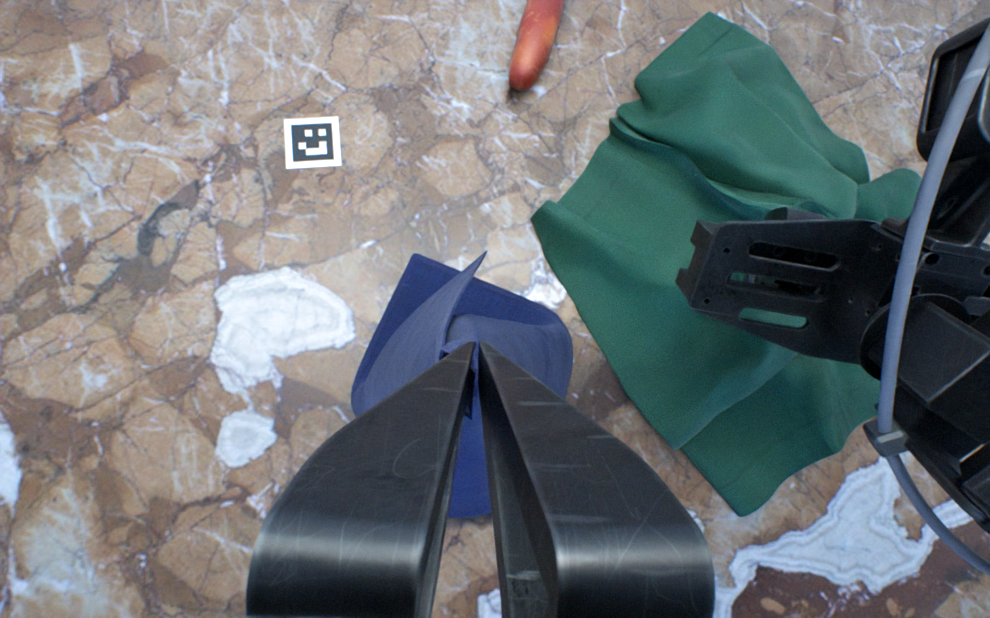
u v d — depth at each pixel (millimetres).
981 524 149
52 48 392
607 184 410
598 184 410
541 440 86
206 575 339
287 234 383
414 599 61
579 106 424
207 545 342
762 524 378
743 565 371
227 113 396
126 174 380
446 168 404
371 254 387
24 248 365
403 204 396
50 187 374
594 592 62
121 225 374
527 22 403
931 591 380
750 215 364
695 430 360
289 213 386
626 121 416
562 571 62
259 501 350
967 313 199
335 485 70
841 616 371
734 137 374
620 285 387
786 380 382
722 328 381
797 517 381
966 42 177
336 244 385
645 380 381
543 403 100
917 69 461
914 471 395
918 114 452
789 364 380
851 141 441
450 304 198
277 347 369
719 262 230
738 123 381
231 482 350
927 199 139
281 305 374
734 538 374
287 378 366
